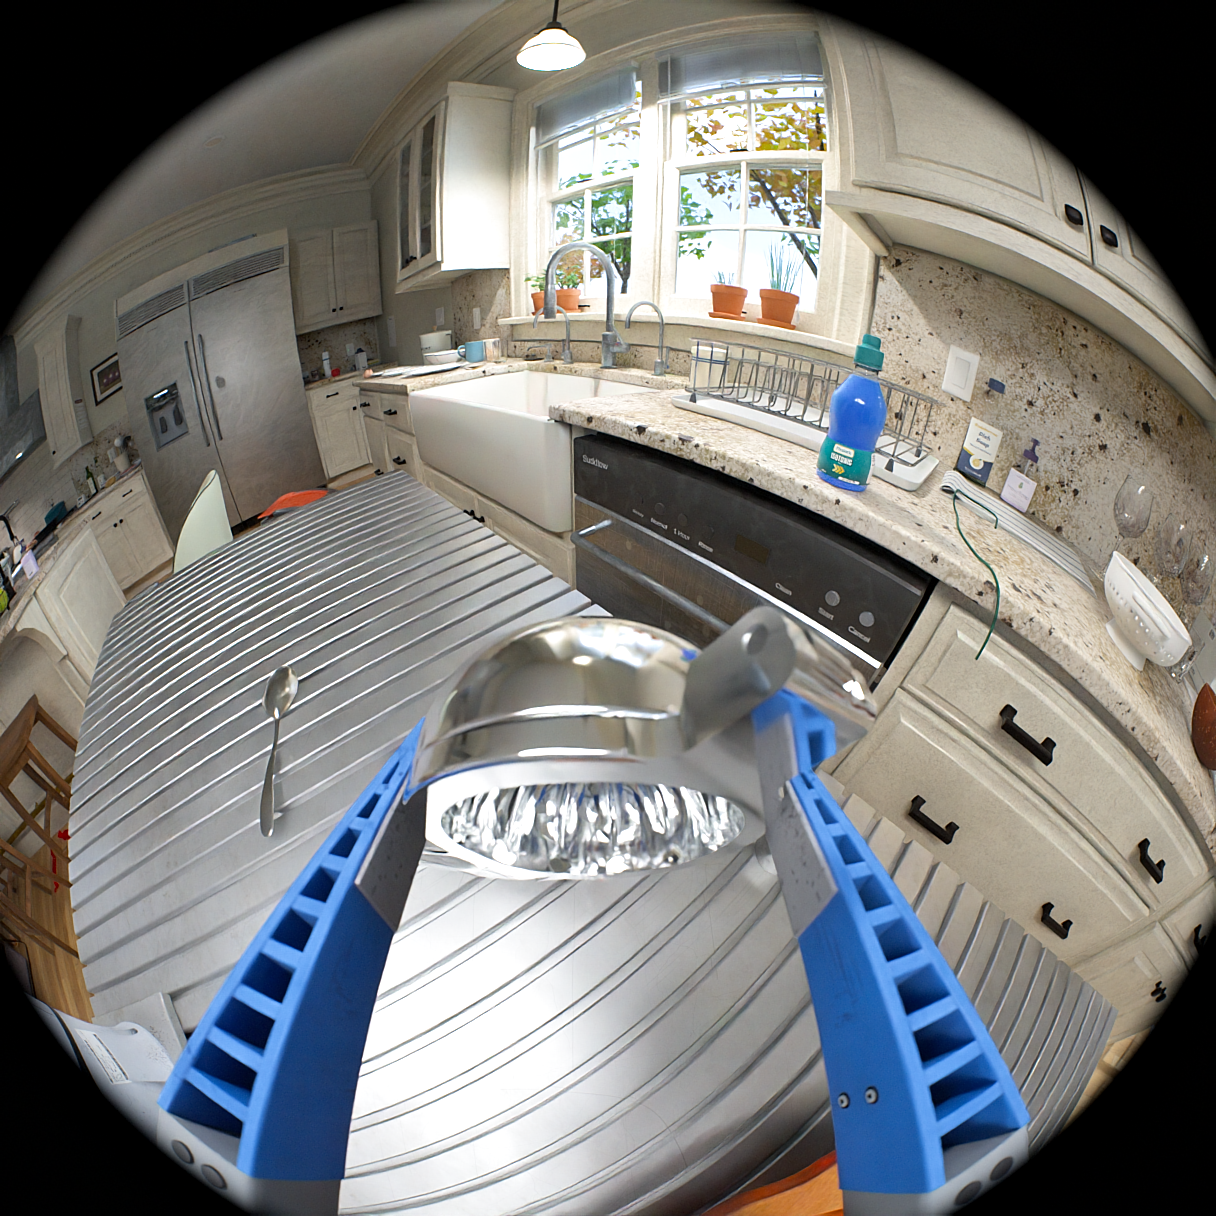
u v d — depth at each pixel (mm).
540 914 253
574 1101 149
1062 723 261
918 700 444
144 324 938
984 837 383
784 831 75
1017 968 152
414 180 879
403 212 1129
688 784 58
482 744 55
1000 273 295
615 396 735
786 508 484
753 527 501
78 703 656
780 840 76
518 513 932
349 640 454
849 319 646
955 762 403
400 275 1343
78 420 890
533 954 231
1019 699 307
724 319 824
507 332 1519
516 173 916
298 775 317
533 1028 190
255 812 281
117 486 1361
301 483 2511
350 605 504
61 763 585
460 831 84
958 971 178
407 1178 73
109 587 949
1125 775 182
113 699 344
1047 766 286
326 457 2598
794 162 456
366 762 344
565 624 72
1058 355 303
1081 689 244
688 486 547
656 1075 165
